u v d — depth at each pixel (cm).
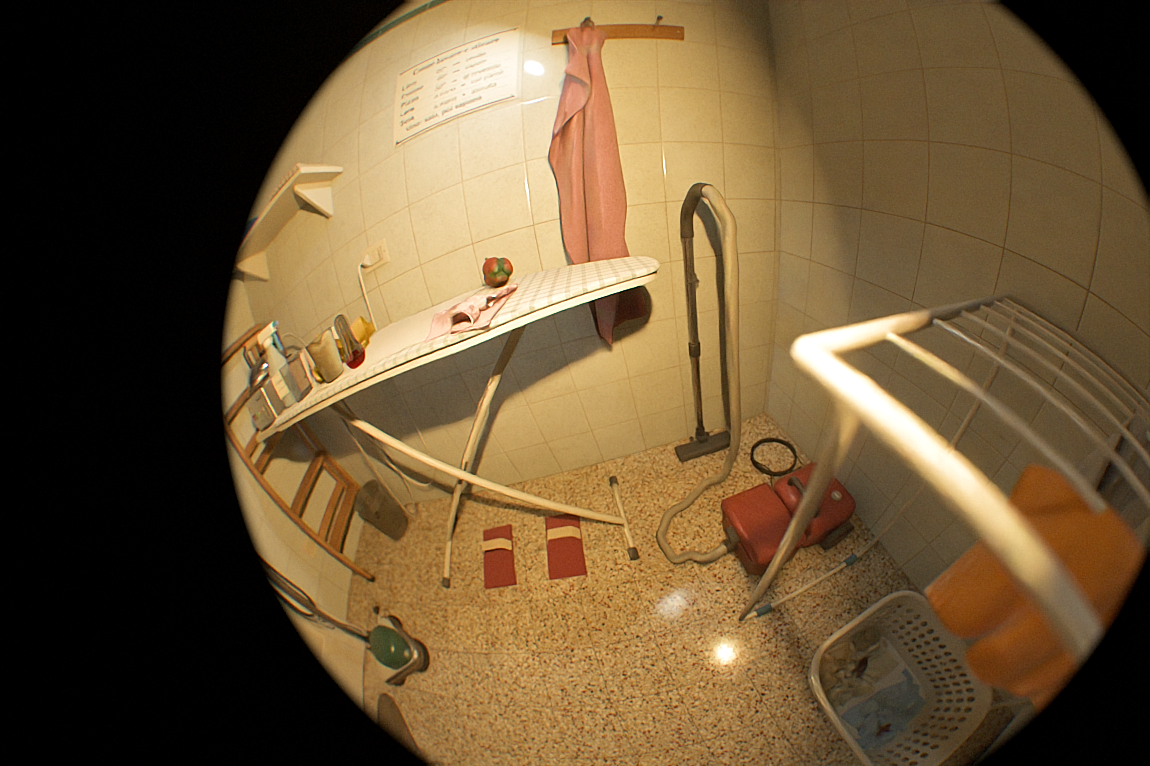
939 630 37.0
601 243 67.8
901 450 9.7
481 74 33.3
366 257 42.5
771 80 64.1
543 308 42.7
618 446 122.8
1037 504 8.6
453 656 40.0
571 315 87.4
